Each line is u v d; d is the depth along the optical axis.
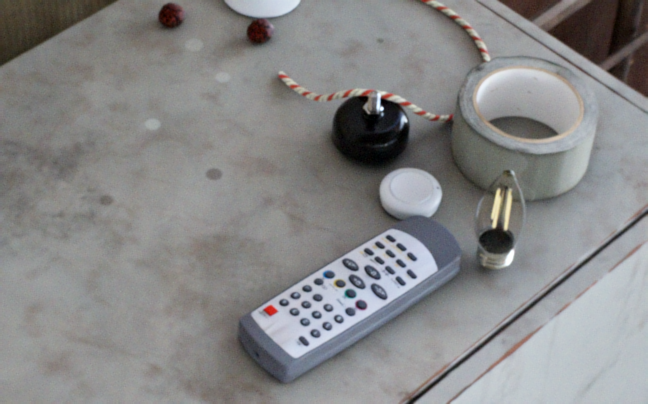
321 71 1.375
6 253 1.228
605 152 1.329
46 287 1.208
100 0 1.579
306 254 1.242
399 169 1.286
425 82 1.373
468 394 1.179
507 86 1.328
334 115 1.306
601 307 1.278
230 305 1.206
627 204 1.293
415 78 1.376
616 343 1.348
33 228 1.245
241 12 1.414
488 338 1.206
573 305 1.233
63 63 1.366
